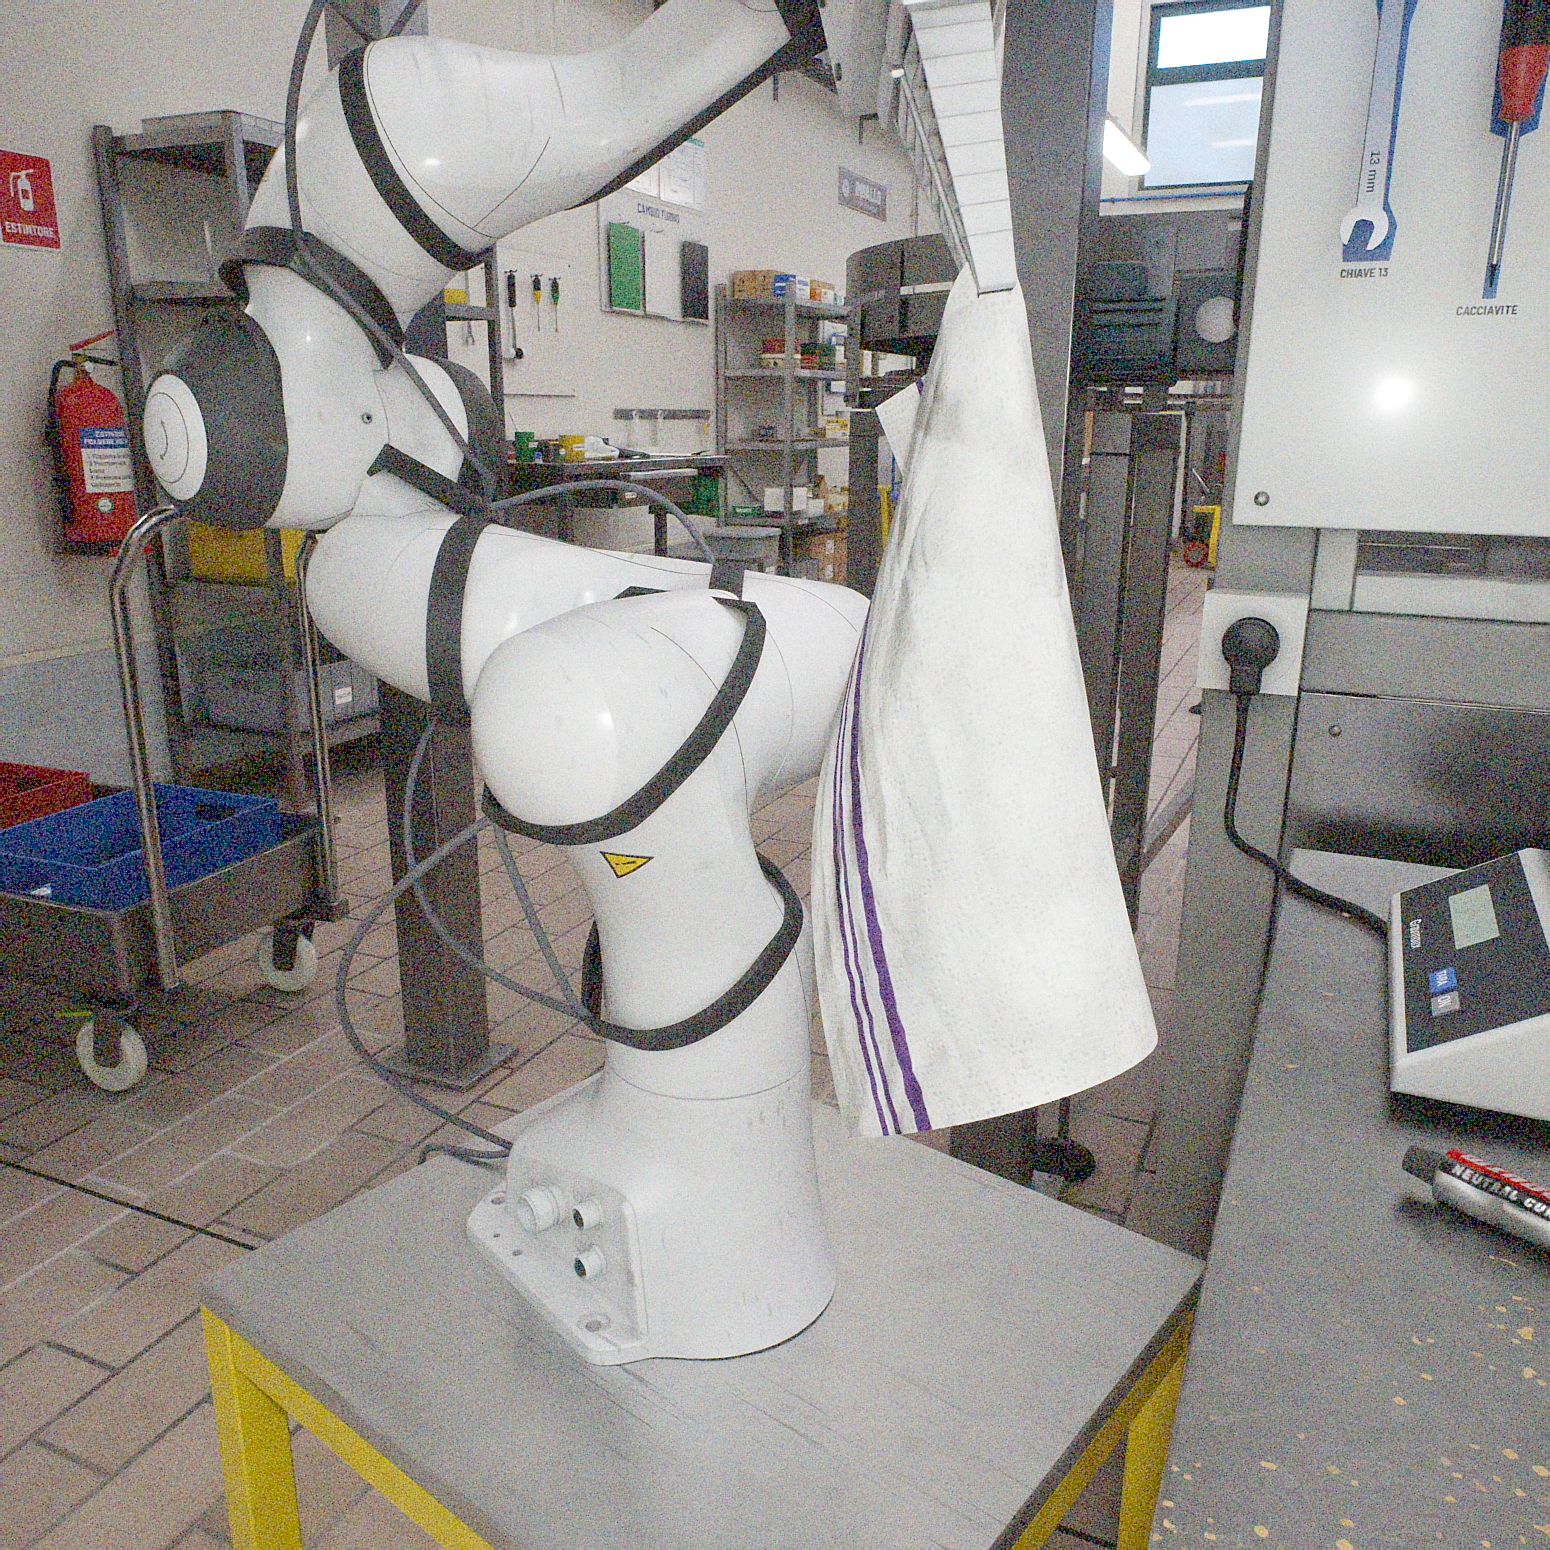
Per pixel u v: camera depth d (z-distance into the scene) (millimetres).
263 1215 1767
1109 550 1639
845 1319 696
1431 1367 444
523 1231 751
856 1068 479
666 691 551
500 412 3993
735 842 594
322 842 2301
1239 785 1033
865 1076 474
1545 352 868
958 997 436
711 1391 644
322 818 2287
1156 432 1768
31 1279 1634
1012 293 430
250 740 3461
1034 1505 587
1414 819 993
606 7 5038
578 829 553
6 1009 2364
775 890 649
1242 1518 383
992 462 429
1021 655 429
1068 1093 424
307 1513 1291
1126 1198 1820
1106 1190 1838
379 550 719
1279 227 914
